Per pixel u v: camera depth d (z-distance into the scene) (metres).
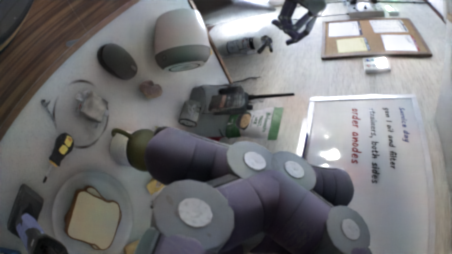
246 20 1.838
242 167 0.076
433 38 0.861
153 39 0.563
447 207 0.413
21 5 0.513
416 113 0.645
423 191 0.480
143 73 0.540
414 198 0.483
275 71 1.159
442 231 0.381
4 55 0.635
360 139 0.695
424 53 0.800
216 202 0.062
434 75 0.721
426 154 0.538
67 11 0.918
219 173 0.075
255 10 1.269
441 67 0.725
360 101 0.799
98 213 0.385
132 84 0.511
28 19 0.718
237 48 1.364
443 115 0.515
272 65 1.207
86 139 0.406
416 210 0.458
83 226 0.350
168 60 0.508
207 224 0.055
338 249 0.060
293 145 0.810
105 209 0.400
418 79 0.751
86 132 0.407
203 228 0.054
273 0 1.777
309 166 0.087
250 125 0.822
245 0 1.081
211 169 0.075
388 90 0.789
